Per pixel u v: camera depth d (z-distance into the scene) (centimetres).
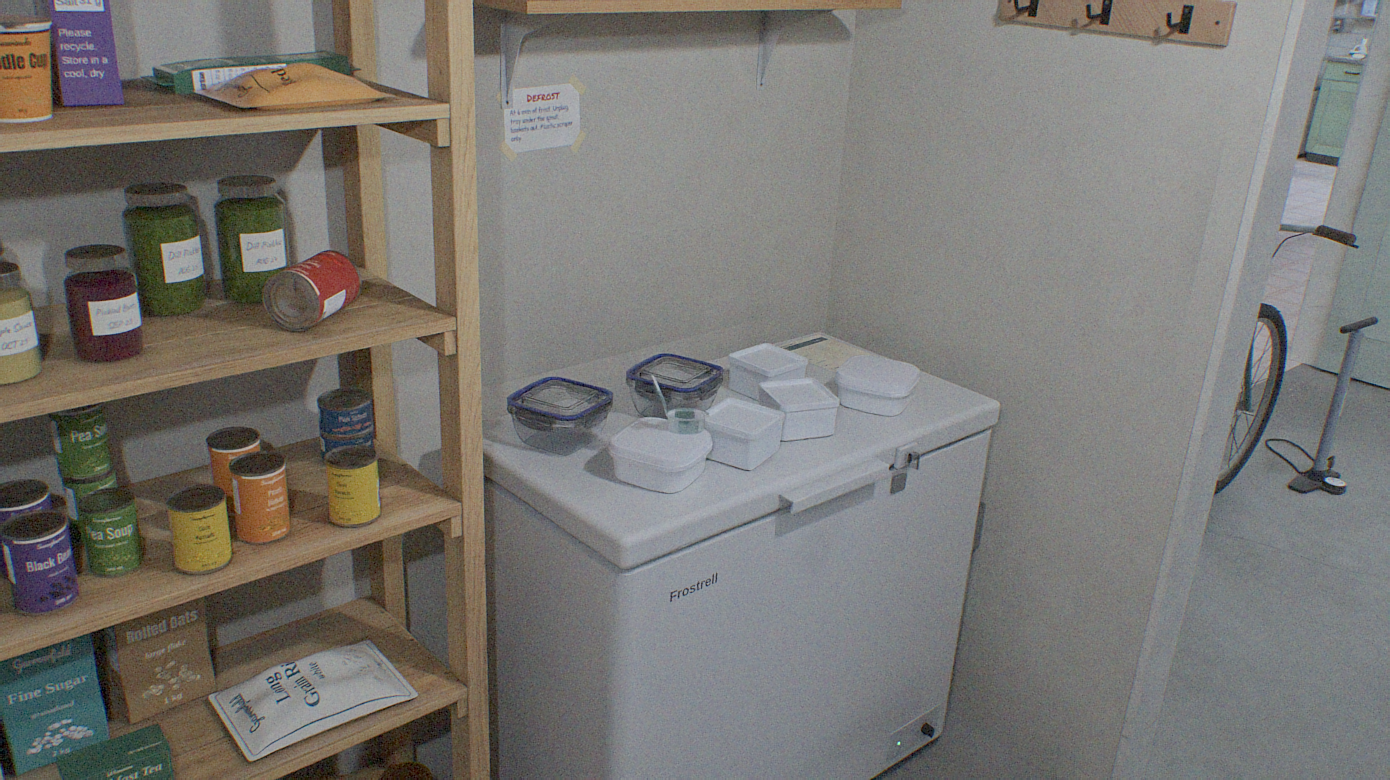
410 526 172.0
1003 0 221.1
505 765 218.0
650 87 220.3
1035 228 228.3
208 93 147.0
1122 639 233.6
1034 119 223.3
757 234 252.3
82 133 126.4
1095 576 235.2
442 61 153.4
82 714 168.5
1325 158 984.8
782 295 264.0
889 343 263.6
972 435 228.9
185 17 162.8
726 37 228.7
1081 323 225.1
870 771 243.0
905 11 240.6
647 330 240.0
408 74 187.4
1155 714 243.0
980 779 252.5
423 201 196.5
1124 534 228.0
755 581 195.6
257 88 143.2
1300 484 395.2
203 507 151.6
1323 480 395.7
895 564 223.2
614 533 173.3
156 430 178.9
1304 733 272.8
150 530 165.0
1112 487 227.8
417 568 220.6
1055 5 213.2
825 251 268.9
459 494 177.2
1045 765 255.6
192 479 179.9
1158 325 213.1
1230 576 338.6
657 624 182.4
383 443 197.9
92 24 135.7
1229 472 391.5
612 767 188.6
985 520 253.6
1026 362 236.7
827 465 198.7
